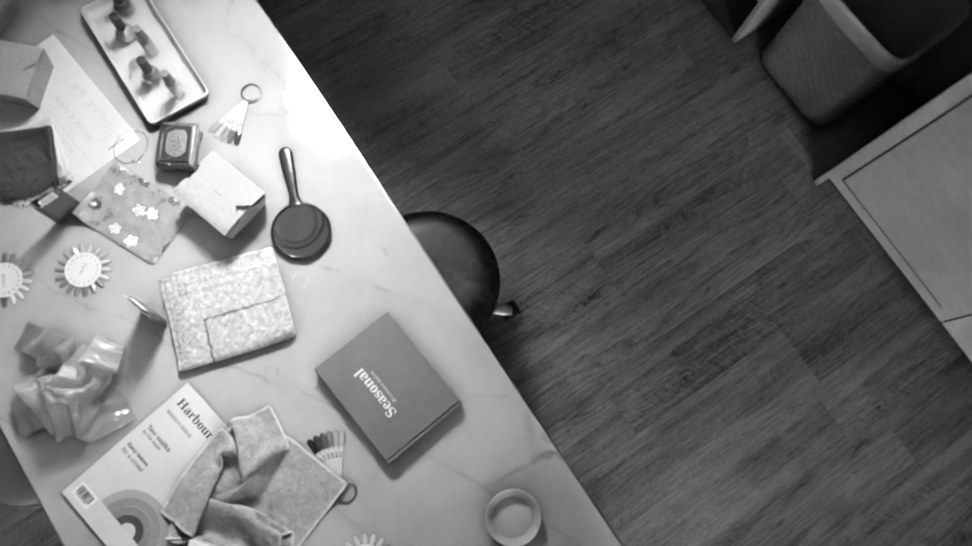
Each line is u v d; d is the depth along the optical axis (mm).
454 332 1398
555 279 2243
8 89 1375
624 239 2286
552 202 2297
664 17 2470
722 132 2391
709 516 2118
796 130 2411
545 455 1359
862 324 2278
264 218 1422
